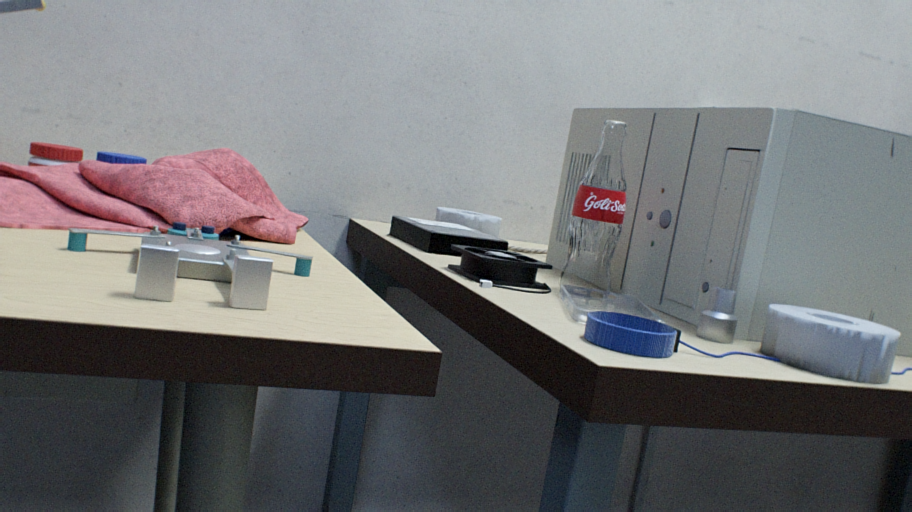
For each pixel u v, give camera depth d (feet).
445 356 4.270
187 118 3.662
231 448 1.682
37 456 3.690
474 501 4.470
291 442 4.072
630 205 2.837
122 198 2.559
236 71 3.697
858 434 1.961
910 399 1.998
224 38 3.657
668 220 2.609
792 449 5.162
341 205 3.957
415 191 4.067
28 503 3.711
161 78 3.599
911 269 2.481
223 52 3.666
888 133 2.364
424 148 4.046
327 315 1.720
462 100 4.069
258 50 3.713
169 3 3.560
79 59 3.481
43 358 1.342
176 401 3.494
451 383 4.307
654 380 1.740
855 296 2.425
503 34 4.083
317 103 3.839
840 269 2.389
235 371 1.450
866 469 5.403
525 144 4.220
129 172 2.547
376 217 4.024
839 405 1.925
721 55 4.516
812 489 5.275
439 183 4.102
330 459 4.049
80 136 3.532
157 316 1.473
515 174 4.229
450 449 4.369
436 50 3.984
